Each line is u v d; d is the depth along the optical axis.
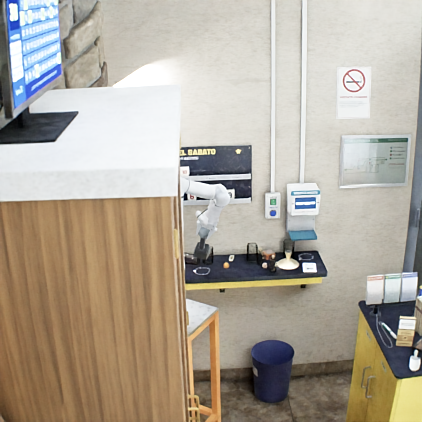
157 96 1.763
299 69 3.156
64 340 1.200
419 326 2.574
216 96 3.178
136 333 1.203
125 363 1.227
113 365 1.227
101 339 1.204
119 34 3.037
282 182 3.360
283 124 3.250
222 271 3.277
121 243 1.135
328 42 3.116
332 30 3.096
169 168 1.087
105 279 1.158
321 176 3.363
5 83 1.116
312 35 3.099
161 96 1.761
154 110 1.567
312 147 3.303
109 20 3.010
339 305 3.653
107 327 1.195
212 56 3.106
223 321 3.636
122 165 1.096
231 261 3.394
